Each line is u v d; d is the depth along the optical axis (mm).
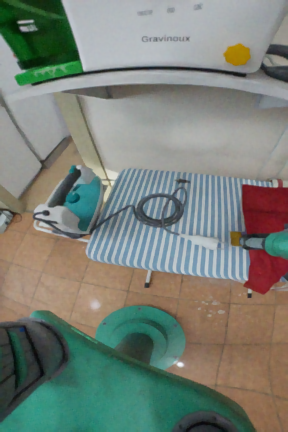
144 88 442
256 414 672
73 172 442
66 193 415
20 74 215
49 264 1287
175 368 835
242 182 564
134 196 546
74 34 161
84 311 1082
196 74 197
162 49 174
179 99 462
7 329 242
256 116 460
